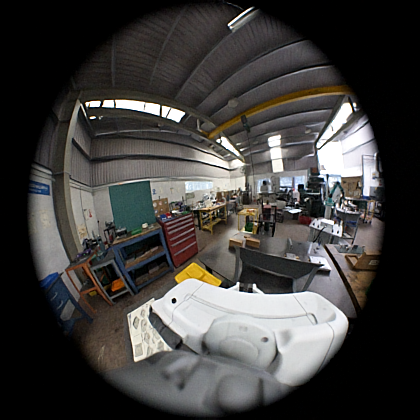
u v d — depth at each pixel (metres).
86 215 1.135
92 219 1.441
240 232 1.058
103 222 1.934
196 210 3.322
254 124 3.710
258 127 3.912
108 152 1.904
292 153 4.392
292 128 2.879
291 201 4.913
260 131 4.196
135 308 0.262
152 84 1.142
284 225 2.309
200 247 2.255
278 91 1.393
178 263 1.571
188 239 1.770
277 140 4.315
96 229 1.596
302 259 0.349
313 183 2.532
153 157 3.576
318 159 2.653
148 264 1.436
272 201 4.450
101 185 1.847
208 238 2.677
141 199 1.408
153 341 0.139
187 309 0.055
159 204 3.845
